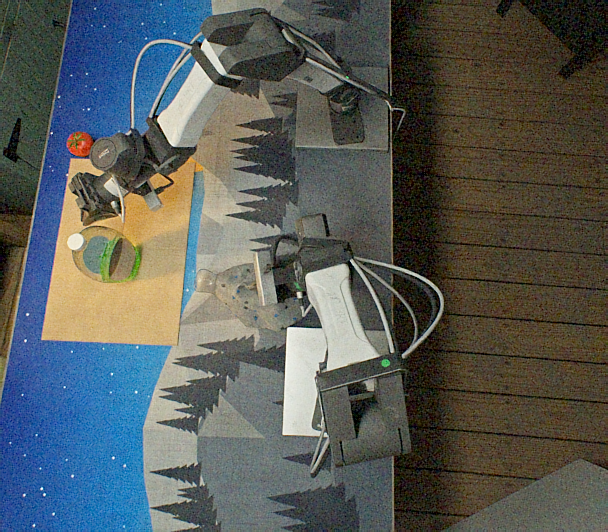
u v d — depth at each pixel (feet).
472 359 5.411
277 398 2.921
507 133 6.072
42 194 3.247
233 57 1.997
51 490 2.806
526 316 5.522
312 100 3.337
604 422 5.243
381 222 3.182
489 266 5.665
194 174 3.270
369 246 3.144
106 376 2.958
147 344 3.003
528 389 5.329
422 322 5.515
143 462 2.838
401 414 1.548
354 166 3.279
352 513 2.765
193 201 3.227
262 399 2.920
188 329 3.024
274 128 3.351
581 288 6.013
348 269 2.015
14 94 4.060
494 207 5.840
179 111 2.303
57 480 2.818
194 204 3.222
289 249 3.143
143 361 2.979
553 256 5.687
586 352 5.421
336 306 1.823
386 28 3.539
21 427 2.890
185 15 3.579
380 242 3.150
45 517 2.772
